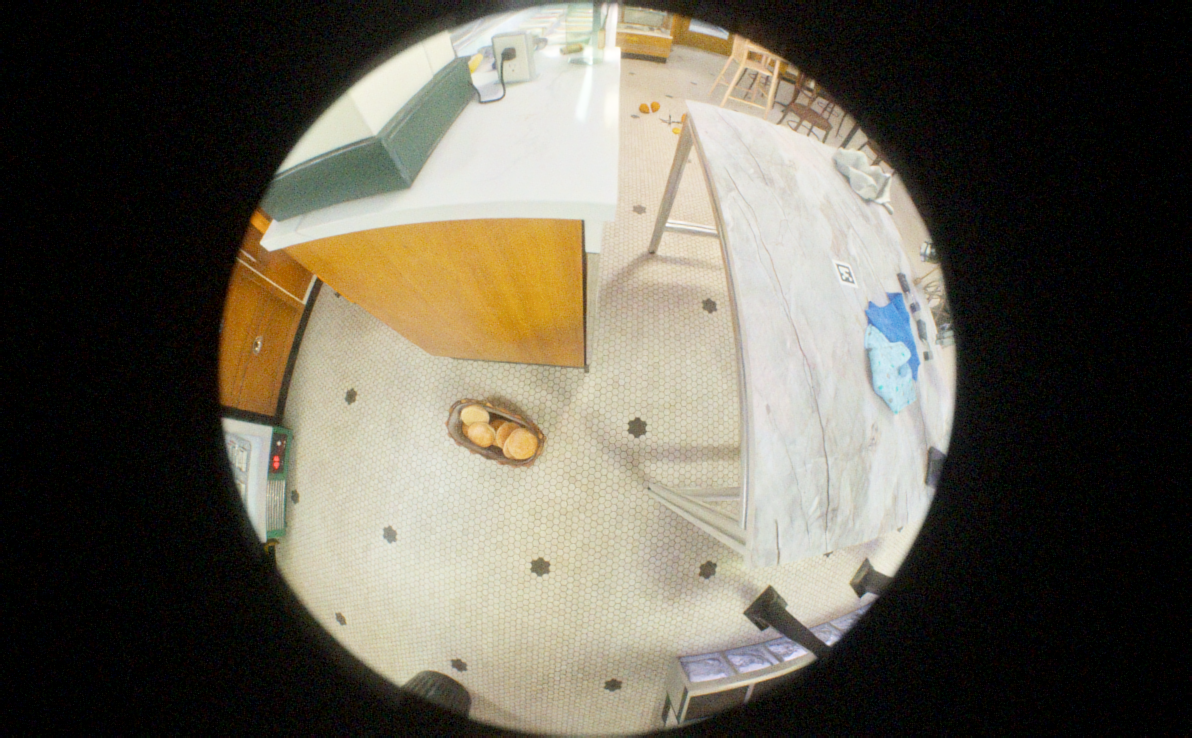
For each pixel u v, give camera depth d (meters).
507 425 1.078
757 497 0.359
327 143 0.244
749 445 0.396
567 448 1.145
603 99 0.438
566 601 0.966
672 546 1.035
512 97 0.444
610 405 1.196
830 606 0.899
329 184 0.309
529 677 0.844
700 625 0.925
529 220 0.397
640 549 1.033
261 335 0.926
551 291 0.599
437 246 0.455
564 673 0.857
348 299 1.264
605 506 1.082
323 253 0.441
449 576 0.977
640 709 0.785
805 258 0.482
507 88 0.461
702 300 1.344
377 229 0.397
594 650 0.897
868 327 0.433
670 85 2.105
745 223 0.500
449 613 0.925
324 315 1.309
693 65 2.407
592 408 1.192
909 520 0.329
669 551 1.029
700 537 1.044
